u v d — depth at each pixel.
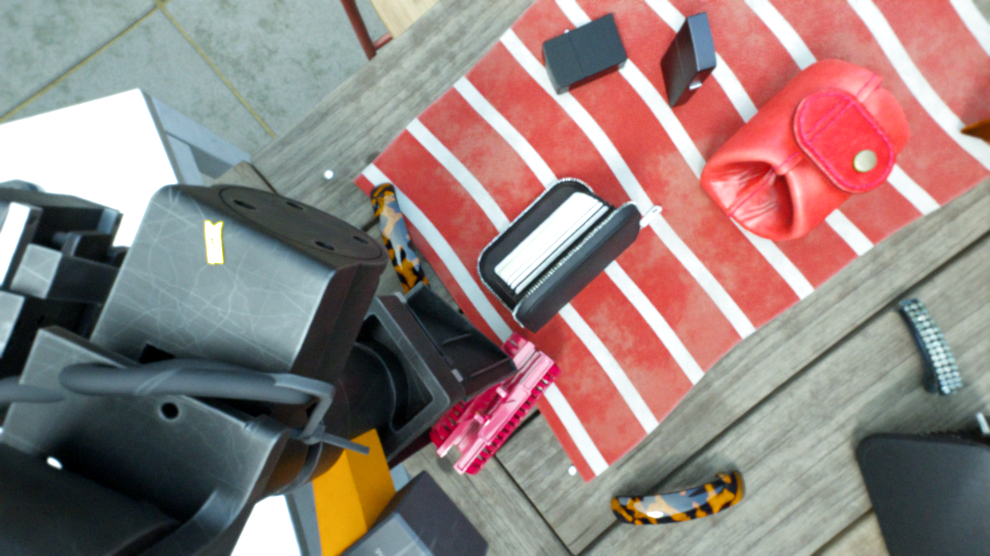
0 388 0.143
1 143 0.534
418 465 0.379
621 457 0.378
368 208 0.387
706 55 0.328
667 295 0.379
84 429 0.144
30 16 1.154
